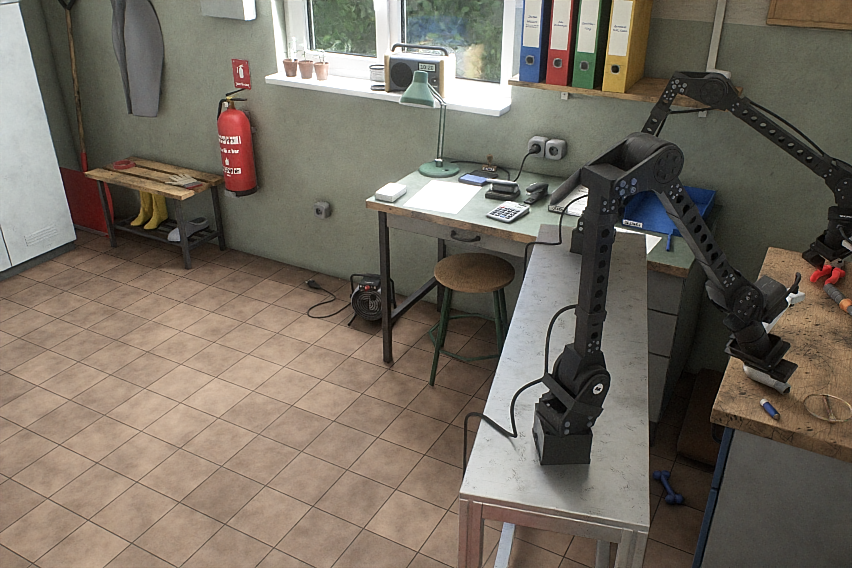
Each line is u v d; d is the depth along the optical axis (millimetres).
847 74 2410
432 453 2685
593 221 1144
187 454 2678
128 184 3892
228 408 2916
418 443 2733
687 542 2320
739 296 1349
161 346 3311
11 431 2791
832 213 1801
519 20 2858
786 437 1411
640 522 1202
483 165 3110
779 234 2722
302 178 3735
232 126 3597
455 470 2606
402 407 2923
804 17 2388
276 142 3717
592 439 1383
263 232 4033
